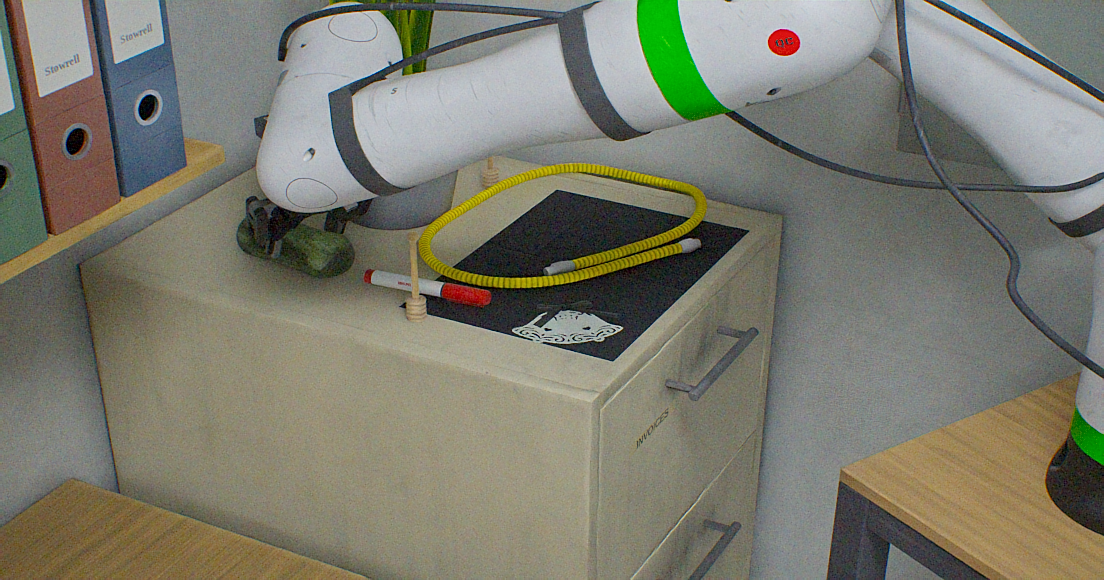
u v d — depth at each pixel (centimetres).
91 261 178.7
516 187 195.9
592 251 180.9
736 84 124.3
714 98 125.8
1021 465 144.5
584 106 128.1
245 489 184.0
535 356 160.9
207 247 181.8
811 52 121.0
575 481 159.5
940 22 137.6
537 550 166.8
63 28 123.6
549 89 129.2
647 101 126.7
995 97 139.5
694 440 183.7
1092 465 135.1
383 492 173.4
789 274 197.1
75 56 125.5
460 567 173.6
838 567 149.2
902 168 183.2
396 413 166.5
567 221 187.6
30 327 174.7
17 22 119.4
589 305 168.8
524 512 165.0
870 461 145.0
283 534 184.8
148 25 131.8
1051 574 131.0
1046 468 144.1
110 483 194.0
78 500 182.9
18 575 171.2
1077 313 182.1
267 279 175.1
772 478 213.9
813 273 195.5
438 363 160.2
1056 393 155.1
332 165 138.5
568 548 164.6
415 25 178.0
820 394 203.7
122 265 178.0
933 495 140.5
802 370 203.2
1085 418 134.7
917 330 192.7
